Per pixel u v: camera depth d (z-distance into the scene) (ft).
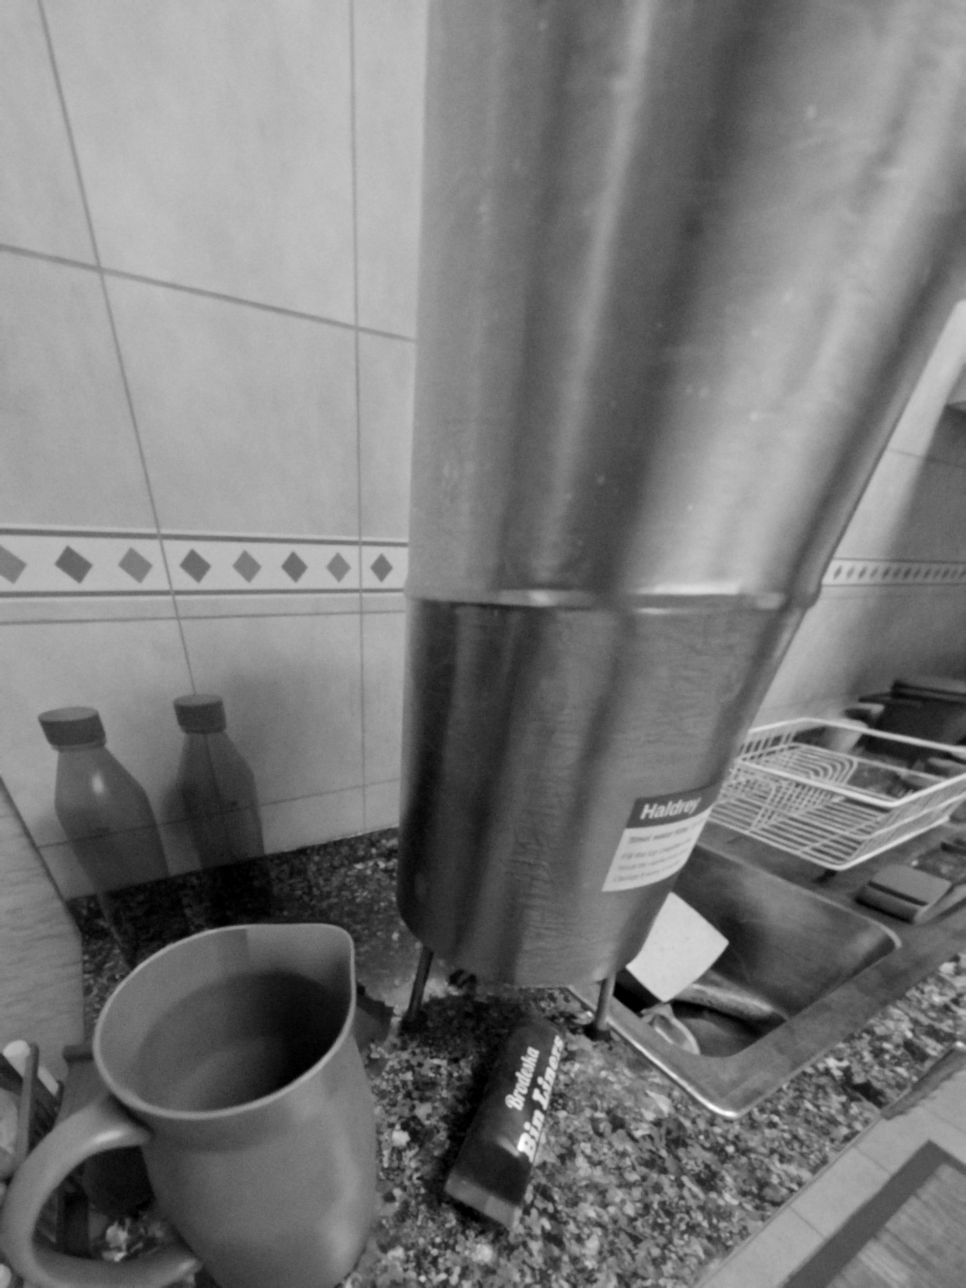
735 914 2.439
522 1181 1.007
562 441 0.568
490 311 0.557
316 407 1.331
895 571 3.139
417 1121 1.243
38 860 1.672
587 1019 1.530
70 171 0.957
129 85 0.936
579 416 0.550
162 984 0.731
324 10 0.992
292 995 0.869
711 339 0.488
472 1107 1.277
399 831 1.204
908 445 2.537
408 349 1.355
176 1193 0.638
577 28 0.425
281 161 1.072
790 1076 1.353
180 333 1.141
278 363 1.248
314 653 1.694
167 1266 0.782
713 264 0.460
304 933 0.776
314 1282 0.858
